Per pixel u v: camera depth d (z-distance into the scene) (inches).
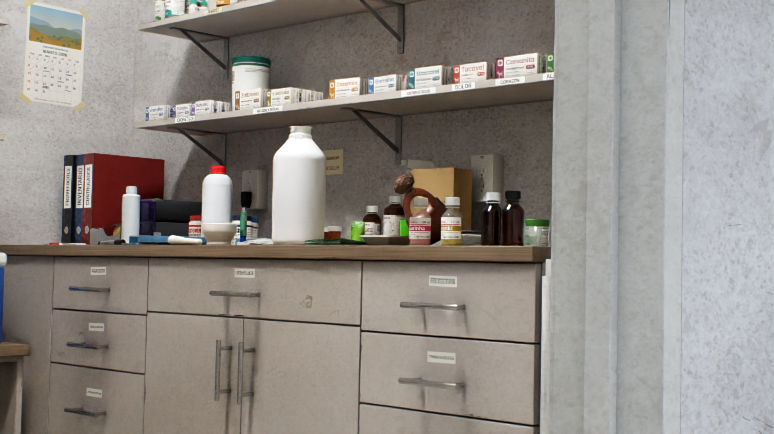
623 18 43.92
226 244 122.30
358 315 100.05
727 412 45.18
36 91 152.12
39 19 152.61
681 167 43.17
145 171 151.87
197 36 147.88
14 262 140.10
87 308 128.85
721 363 44.94
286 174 110.46
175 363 117.44
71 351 130.63
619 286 43.48
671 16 42.84
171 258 118.76
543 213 113.49
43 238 152.47
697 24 44.12
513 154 116.34
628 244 43.30
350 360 100.45
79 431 128.73
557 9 46.31
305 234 110.18
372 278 99.11
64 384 131.28
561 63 45.76
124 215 133.76
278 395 106.60
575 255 44.88
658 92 42.74
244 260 110.83
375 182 129.33
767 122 47.85
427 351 94.44
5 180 148.93
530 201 114.63
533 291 87.52
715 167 44.89
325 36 136.03
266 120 133.60
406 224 105.26
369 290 99.29
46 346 134.27
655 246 42.52
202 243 127.13
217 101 136.69
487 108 118.90
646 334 42.61
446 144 122.46
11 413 133.31
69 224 149.53
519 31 116.57
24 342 137.63
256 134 143.75
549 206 113.04
